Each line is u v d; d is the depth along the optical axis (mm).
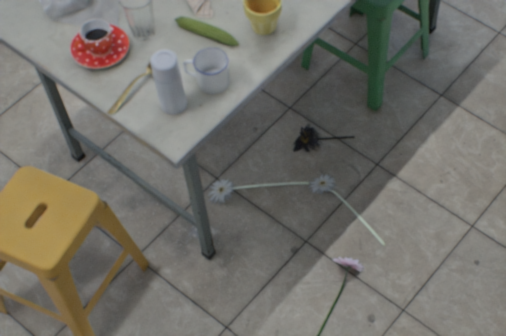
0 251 2261
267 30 2238
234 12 2301
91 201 2335
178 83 2039
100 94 2155
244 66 2205
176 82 2029
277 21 2285
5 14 2292
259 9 2264
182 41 2247
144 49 2232
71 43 2212
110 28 2165
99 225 2619
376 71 2914
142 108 2133
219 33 2218
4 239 2273
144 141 2085
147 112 2127
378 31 2776
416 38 3030
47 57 2216
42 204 2344
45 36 2253
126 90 2132
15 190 2352
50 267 2234
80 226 2295
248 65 2207
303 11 2304
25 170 2385
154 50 2231
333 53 2997
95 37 2191
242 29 2270
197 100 2147
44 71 2206
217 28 2223
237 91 2163
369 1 2721
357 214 2833
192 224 2628
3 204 2329
